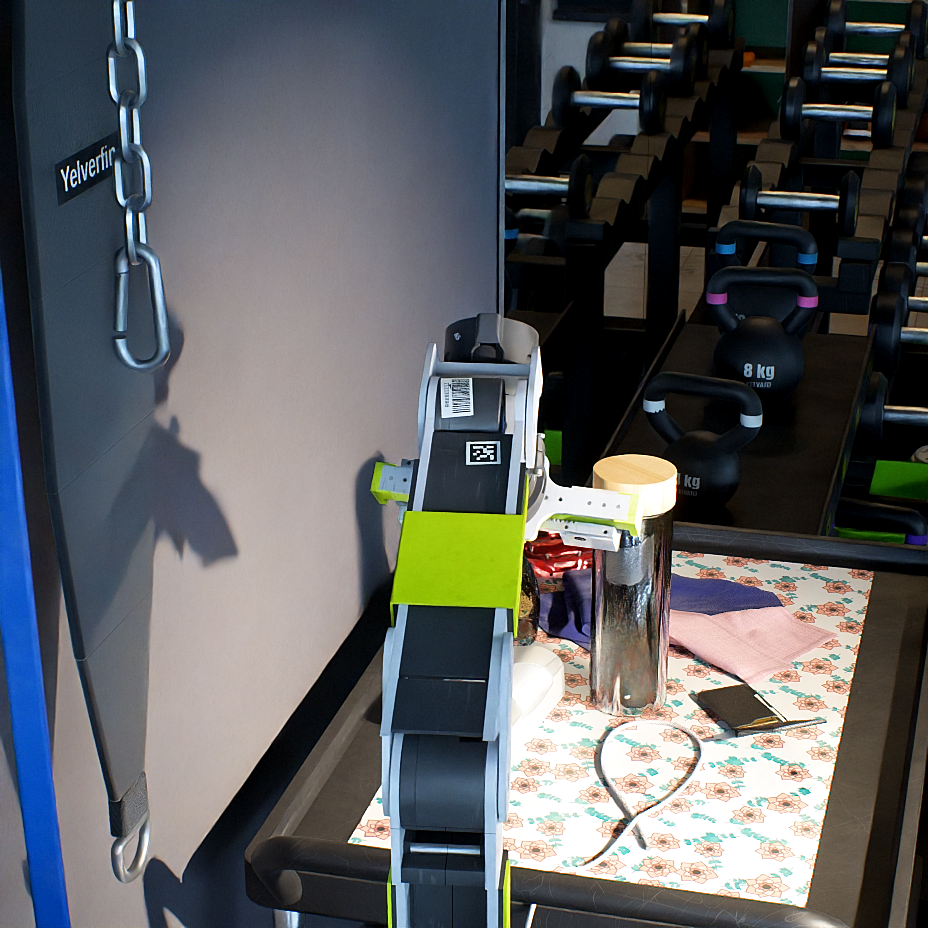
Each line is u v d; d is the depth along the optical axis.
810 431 2.907
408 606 1.200
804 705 1.919
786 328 2.963
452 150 2.273
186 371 1.587
